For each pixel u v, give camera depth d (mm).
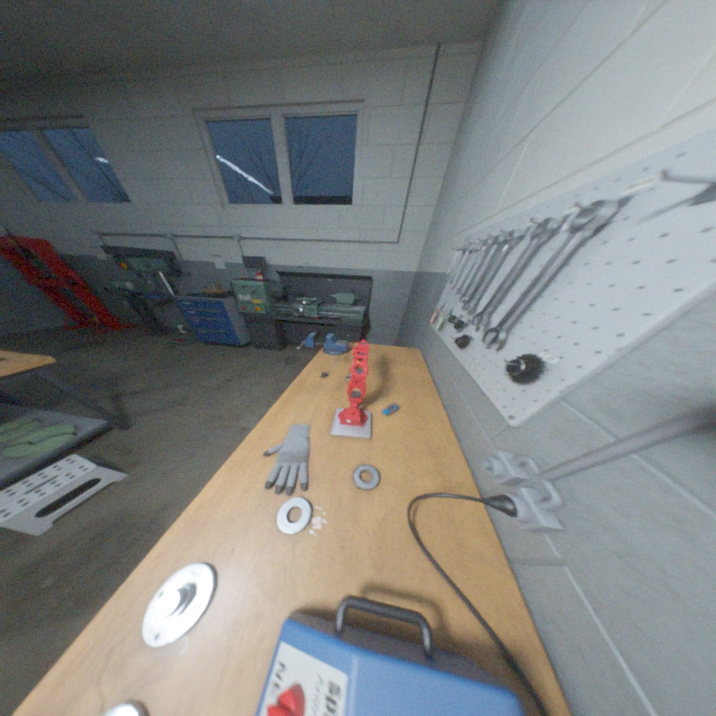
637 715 197
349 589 322
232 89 1552
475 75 1296
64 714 225
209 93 1585
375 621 294
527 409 374
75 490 1034
